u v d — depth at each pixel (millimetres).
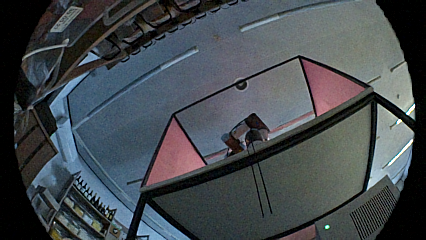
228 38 2166
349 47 2102
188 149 1857
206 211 972
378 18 1743
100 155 2994
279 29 2088
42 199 1492
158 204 954
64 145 2348
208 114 2624
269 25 2072
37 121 667
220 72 2364
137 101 2533
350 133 750
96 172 3208
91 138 2830
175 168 1437
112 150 2929
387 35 1852
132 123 2689
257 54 2251
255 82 2418
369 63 2173
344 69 2270
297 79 2383
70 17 134
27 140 557
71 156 2526
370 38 1966
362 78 2307
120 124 2698
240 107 2577
